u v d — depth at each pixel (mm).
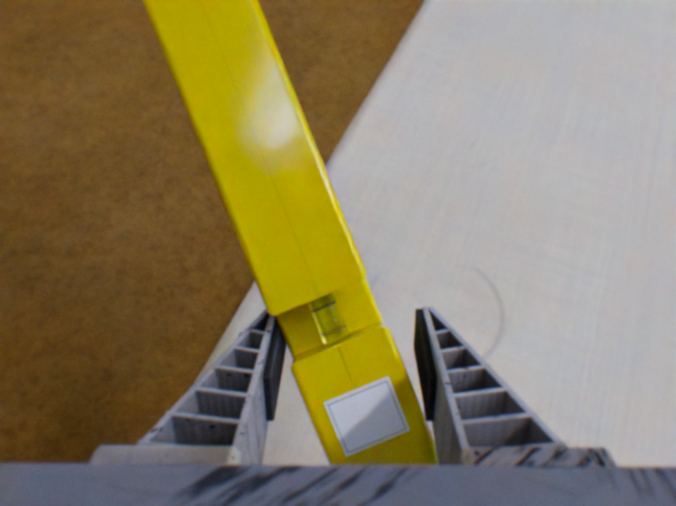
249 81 145
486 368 134
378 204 328
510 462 100
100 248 306
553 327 285
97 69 391
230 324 280
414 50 412
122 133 356
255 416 127
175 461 101
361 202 328
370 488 79
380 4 446
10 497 78
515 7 447
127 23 422
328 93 384
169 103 373
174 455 102
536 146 358
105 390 261
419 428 147
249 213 145
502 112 376
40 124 359
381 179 339
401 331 282
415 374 269
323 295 145
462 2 449
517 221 323
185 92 145
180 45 145
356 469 82
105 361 269
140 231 313
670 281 301
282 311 145
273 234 145
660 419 260
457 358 144
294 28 425
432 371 139
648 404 264
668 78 402
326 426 145
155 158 345
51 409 255
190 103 145
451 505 76
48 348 272
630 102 385
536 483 79
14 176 333
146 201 325
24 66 391
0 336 275
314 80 391
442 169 345
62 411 255
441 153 353
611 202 334
